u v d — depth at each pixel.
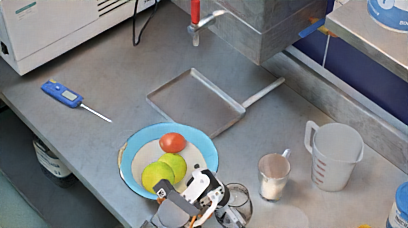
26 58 1.864
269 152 1.753
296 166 1.725
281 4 1.526
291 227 1.607
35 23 1.813
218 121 1.814
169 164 1.615
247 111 1.845
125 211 1.629
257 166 1.723
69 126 1.800
